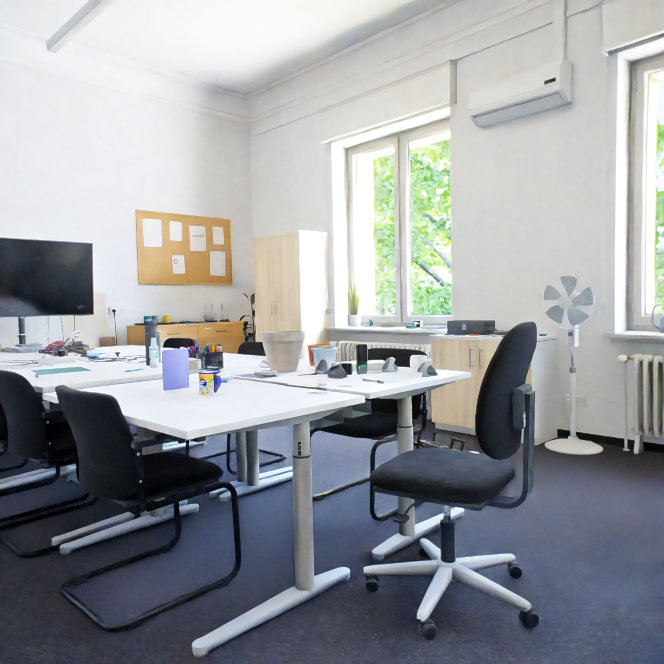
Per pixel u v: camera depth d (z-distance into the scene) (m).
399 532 2.592
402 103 5.364
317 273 6.193
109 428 1.963
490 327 4.785
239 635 1.925
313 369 3.169
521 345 1.867
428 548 2.324
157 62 5.974
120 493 2.015
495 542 2.606
